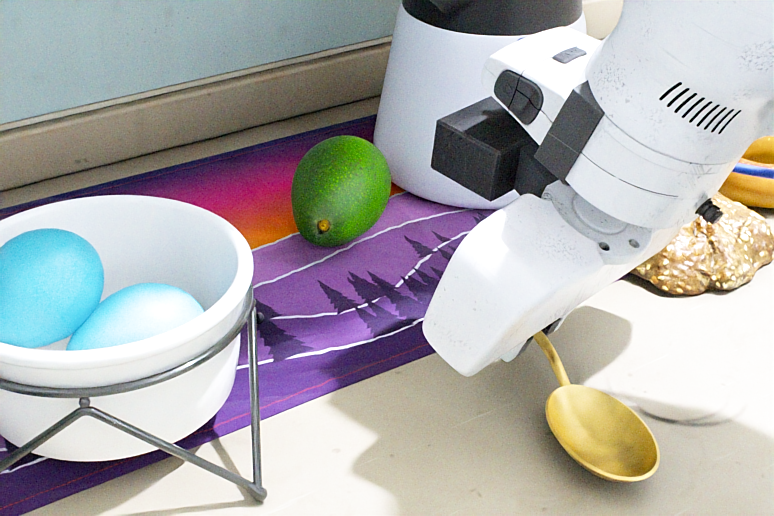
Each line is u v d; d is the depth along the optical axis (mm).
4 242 678
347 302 786
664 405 696
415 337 752
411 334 755
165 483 638
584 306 784
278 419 684
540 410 691
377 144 924
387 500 627
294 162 960
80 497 628
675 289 790
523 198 624
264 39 1001
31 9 883
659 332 759
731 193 887
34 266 611
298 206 810
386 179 835
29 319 615
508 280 588
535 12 832
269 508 622
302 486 636
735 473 645
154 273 717
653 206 582
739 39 511
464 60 842
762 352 741
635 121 556
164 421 616
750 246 817
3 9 871
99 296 636
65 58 913
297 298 790
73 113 930
